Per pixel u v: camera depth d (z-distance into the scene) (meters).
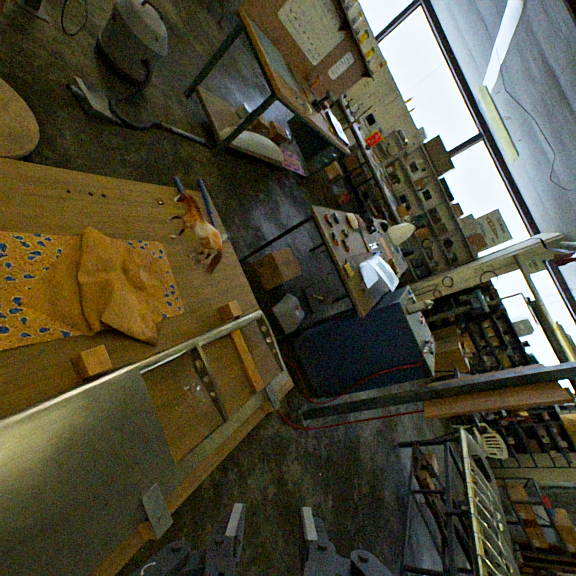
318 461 2.204
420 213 6.940
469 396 1.613
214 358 0.777
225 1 4.844
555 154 4.224
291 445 2.033
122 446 0.485
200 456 0.602
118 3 1.803
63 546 0.398
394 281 2.386
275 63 2.380
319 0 2.440
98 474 0.447
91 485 0.437
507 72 4.564
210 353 0.773
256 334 0.957
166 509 0.508
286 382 0.986
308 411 2.242
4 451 0.380
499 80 4.933
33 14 1.695
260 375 0.896
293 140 4.066
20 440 0.394
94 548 0.424
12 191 0.546
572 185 4.182
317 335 2.412
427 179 7.158
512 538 5.714
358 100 7.592
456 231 6.646
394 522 2.770
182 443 0.619
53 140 1.487
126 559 0.477
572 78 3.224
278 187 3.629
